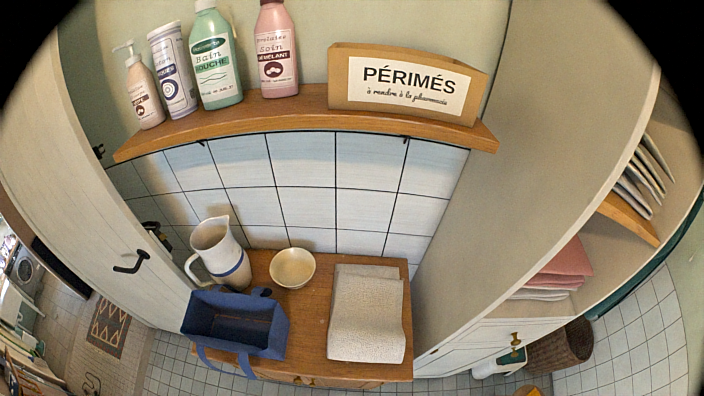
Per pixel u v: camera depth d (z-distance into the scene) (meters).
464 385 1.258
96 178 0.258
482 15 0.170
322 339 0.635
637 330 0.505
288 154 0.478
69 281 1.178
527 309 0.411
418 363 0.812
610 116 0.077
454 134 0.248
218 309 0.633
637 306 0.534
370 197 0.574
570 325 1.134
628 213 0.137
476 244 0.413
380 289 0.693
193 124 0.260
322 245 0.759
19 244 0.913
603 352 0.762
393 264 0.768
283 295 0.702
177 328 1.228
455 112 0.238
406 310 0.683
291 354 0.610
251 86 0.340
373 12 0.214
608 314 0.779
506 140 0.285
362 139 0.438
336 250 0.781
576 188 0.159
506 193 0.306
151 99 0.243
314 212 0.634
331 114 0.247
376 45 0.250
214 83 0.244
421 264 0.780
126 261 0.535
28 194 0.206
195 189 0.562
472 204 0.428
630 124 0.054
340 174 0.521
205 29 0.162
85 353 1.166
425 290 0.718
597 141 0.109
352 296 0.683
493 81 0.279
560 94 0.138
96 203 0.315
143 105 0.242
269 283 0.723
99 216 0.352
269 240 0.753
